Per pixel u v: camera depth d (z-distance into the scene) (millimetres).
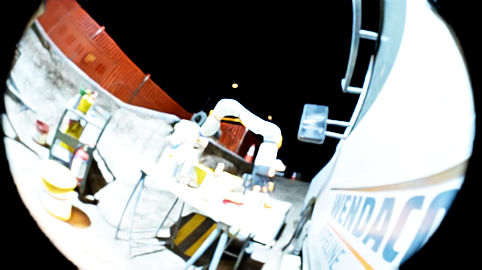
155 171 645
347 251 148
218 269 535
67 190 310
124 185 983
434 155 61
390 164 205
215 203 511
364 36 645
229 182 696
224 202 525
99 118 2064
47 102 887
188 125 801
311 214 942
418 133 124
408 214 60
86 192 703
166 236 826
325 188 871
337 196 518
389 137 245
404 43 143
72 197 461
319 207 775
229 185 704
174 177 718
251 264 685
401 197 109
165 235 836
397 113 219
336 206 461
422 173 78
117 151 1415
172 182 589
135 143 1496
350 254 125
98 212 578
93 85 1837
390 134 243
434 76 69
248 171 3994
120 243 399
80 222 295
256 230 322
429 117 93
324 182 998
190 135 789
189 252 593
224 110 790
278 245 1181
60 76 1110
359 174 381
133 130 1754
